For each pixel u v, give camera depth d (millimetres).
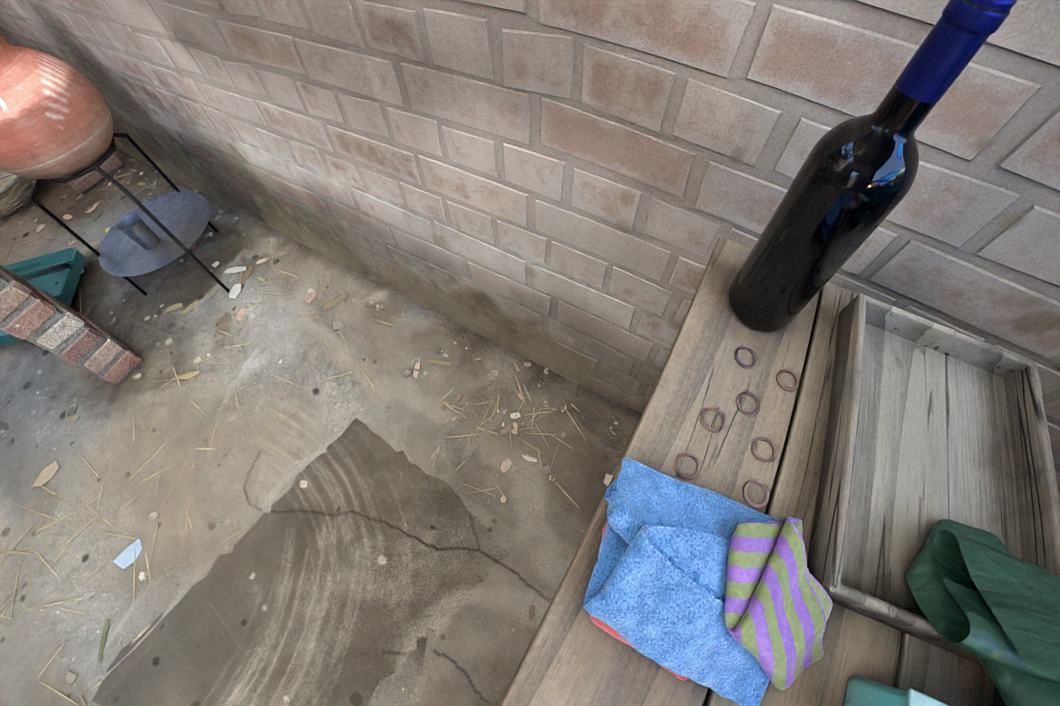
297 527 987
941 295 455
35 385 1158
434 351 1239
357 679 835
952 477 346
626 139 522
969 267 414
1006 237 373
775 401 391
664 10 381
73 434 1085
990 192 353
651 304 763
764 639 258
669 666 261
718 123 446
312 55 661
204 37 762
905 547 318
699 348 419
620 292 781
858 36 320
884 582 306
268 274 1377
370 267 1294
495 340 1240
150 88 1068
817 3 319
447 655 868
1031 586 252
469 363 1222
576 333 982
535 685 281
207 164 1312
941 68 208
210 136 1122
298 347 1240
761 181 473
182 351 1227
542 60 487
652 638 261
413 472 1065
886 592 302
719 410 385
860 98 355
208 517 992
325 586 923
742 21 356
